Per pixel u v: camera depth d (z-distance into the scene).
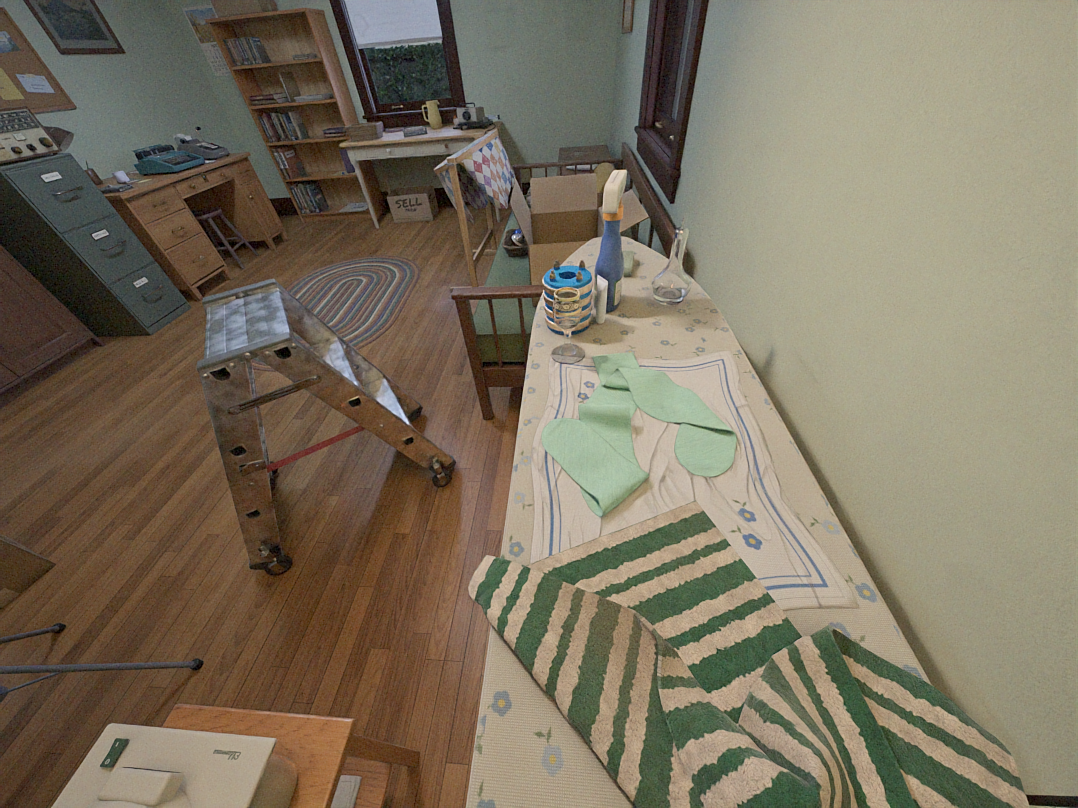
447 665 1.046
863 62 0.513
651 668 0.304
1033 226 0.325
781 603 0.338
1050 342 0.314
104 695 1.052
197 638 1.143
